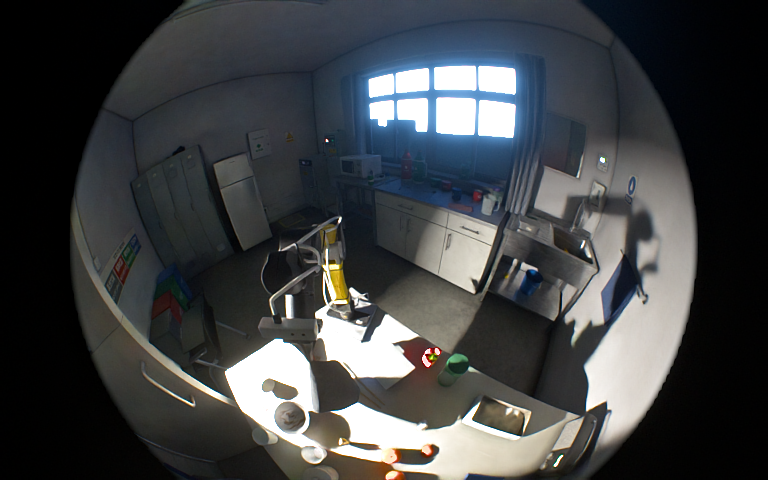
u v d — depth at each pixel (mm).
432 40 1204
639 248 346
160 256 1470
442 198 1734
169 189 1383
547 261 1106
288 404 463
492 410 418
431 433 413
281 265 267
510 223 1329
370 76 2040
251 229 2511
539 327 1365
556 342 1053
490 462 261
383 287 1985
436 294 1872
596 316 633
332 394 395
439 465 301
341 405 415
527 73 782
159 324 774
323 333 775
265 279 262
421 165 1975
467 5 578
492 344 1338
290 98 2542
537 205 1429
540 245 1108
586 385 379
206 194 1874
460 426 417
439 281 2020
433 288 1942
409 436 412
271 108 2399
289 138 2914
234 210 2204
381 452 364
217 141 1982
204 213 1935
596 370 373
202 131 1704
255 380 508
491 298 1759
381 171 2487
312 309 334
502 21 637
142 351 149
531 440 274
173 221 1561
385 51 1587
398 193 1852
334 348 715
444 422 442
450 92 1561
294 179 3350
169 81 572
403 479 253
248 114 2162
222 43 627
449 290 1904
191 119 1453
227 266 2270
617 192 654
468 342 1394
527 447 256
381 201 2061
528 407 400
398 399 535
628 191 485
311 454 324
